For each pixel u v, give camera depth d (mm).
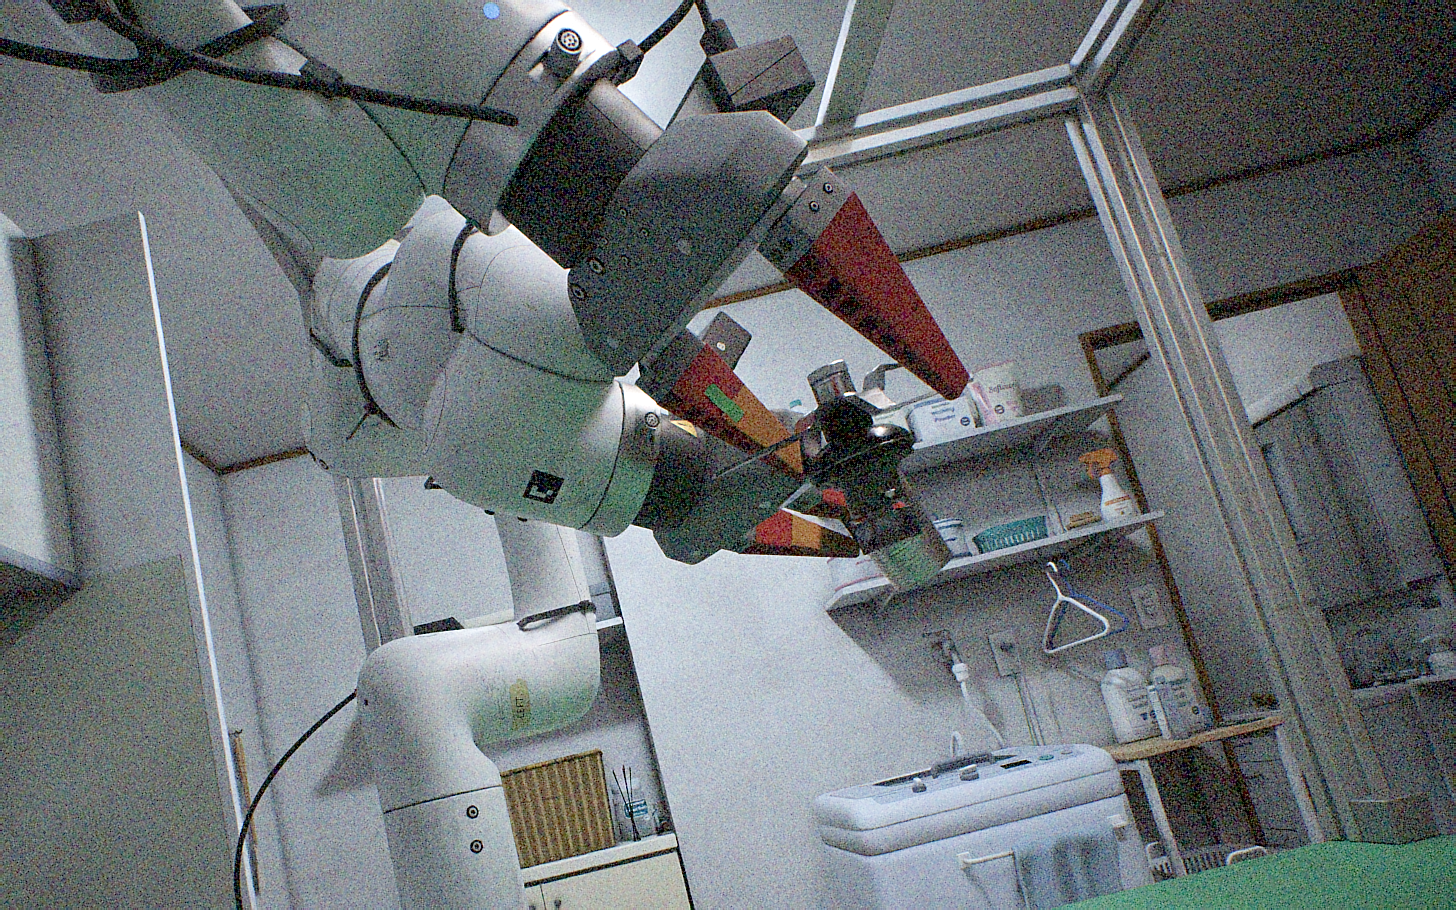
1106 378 4582
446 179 331
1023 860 1930
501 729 637
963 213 2727
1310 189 2856
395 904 2951
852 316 310
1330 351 3350
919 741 2640
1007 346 2821
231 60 278
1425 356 2634
